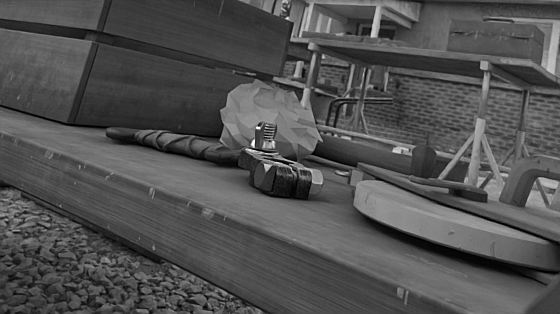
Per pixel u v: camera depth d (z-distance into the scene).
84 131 0.567
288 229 0.296
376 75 12.720
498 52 2.775
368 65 3.904
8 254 0.993
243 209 0.324
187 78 0.713
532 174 0.549
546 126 9.000
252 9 0.804
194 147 0.505
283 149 0.612
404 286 0.242
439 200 0.357
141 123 0.662
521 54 2.713
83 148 0.450
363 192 0.354
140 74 0.656
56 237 1.132
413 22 10.901
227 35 0.766
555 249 0.307
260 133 0.434
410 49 3.026
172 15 0.688
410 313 0.236
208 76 0.742
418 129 10.248
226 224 0.306
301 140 0.621
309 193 0.404
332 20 12.113
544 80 2.973
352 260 0.260
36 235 1.133
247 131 0.599
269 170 0.385
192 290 0.963
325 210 0.374
